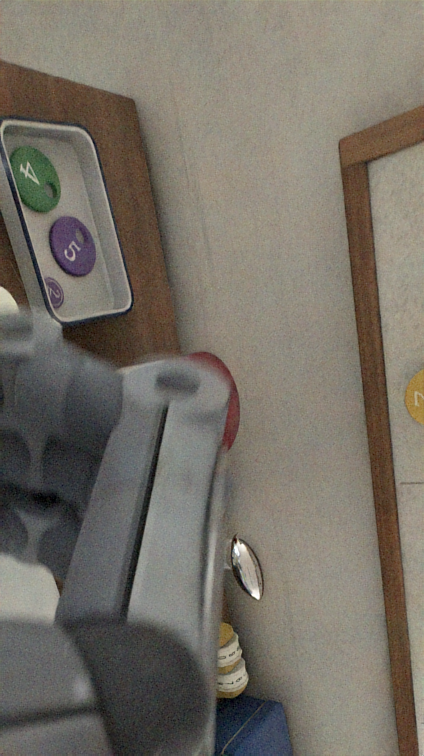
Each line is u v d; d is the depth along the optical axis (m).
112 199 0.577
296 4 0.496
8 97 0.486
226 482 0.107
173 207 0.632
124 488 0.071
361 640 0.676
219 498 0.083
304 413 0.622
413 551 0.580
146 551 0.065
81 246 0.538
